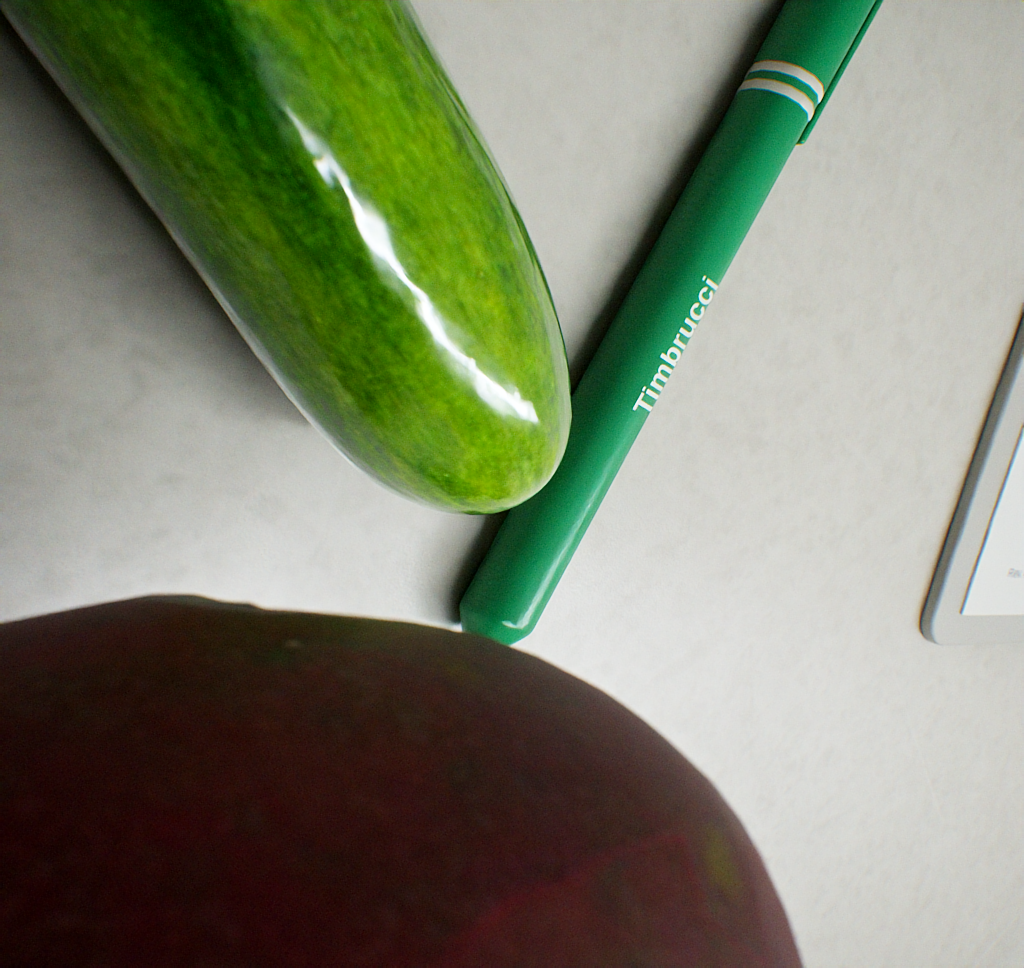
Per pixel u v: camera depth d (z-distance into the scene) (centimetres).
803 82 16.8
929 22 19.8
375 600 15.9
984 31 20.8
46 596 13.0
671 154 17.0
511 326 11.9
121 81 10.0
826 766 24.6
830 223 19.7
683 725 21.1
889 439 22.7
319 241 10.8
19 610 12.9
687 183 17.2
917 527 24.2
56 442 12.6
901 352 22.1
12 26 11.3
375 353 11.6
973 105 21.2
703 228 16.6
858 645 24.1
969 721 28.1
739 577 20.9
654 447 18.6
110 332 12.6
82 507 13.0
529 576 16.2
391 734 5.0
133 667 5.2
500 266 11.7
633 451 18.3
